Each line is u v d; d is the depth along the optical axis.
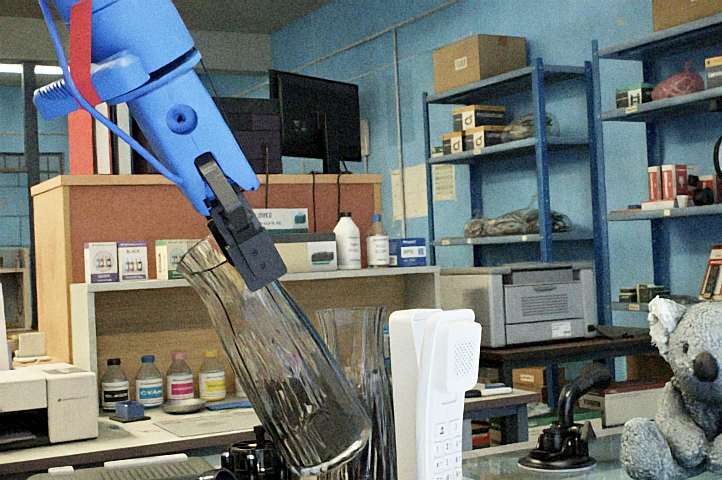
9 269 6.000
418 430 0.757
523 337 3.101
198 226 2.926
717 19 3.391
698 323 1.056
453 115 4.867
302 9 6.738
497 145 4.501
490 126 4.683
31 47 6.639
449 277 3.240
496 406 2.476
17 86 9.111
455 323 0.755
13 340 4.285
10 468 1.934
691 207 3.516
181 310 2.737
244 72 7.430
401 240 2.916
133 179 2.835
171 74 0.680
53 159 10.925
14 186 6.602
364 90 6.220
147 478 0.876
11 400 2.054
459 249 5.354
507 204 4.972
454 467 0.775
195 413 2.450
